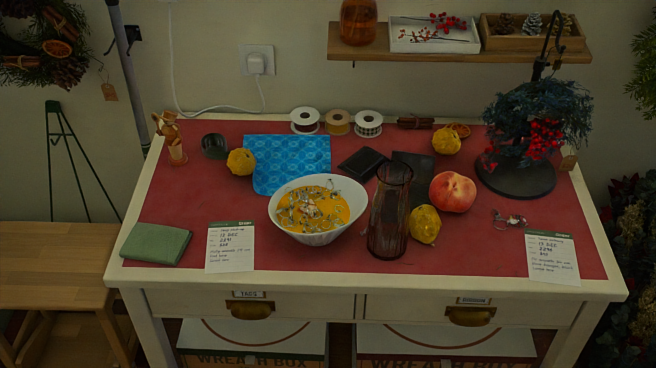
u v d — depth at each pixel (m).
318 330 1.482
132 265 1.186
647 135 1.564
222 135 1.427
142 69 1.474
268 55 1.422
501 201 1.307
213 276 1.166
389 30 1.300
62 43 1.312
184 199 1.313
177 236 1.209
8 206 1.842
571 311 1.218
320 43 1.405
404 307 1.230
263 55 1.422
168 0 1.316
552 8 1.325
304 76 1.471
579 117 1.195
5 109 1.577
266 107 1.541
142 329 1.314
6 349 1.640
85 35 1.413
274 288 1.166
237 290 1.175
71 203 1.823
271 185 1.340
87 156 1.684
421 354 1.407
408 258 1.196
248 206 1.298
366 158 1.384
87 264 1.540
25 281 1.504
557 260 1.192
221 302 1.241
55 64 1.410
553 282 1.155
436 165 1.388
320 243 1.194
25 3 1.239
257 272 1.173
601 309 1.201
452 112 1.532
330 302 1.227
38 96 1.543
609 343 1.220
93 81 1.504
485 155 1.396
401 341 1.431
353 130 1.478
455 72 1.448
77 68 1.417
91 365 1.763
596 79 1.449
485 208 1.292
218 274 1.170
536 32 1.311
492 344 1.425
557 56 1.256
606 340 1.229
